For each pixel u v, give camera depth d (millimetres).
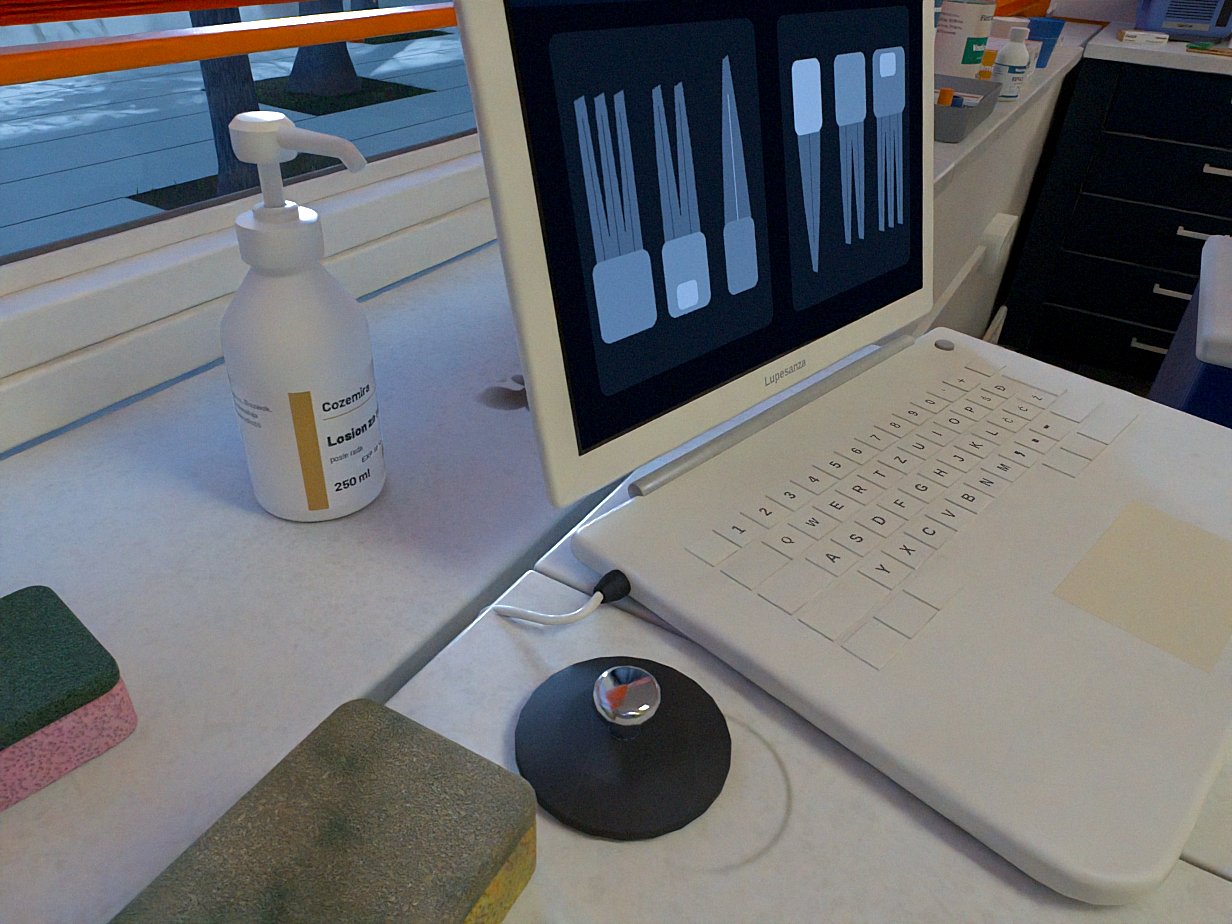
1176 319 2214
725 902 234
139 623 349
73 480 426
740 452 395
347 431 390
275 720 313
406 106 5076
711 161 363
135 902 193
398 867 203
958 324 1886
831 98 414
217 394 502
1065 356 2390
